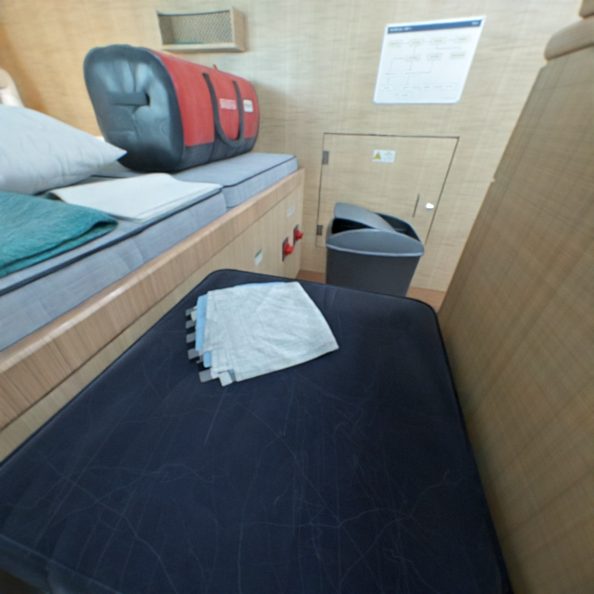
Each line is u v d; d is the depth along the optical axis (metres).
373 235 0.907
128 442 0.281
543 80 0.336
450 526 0.234
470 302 0.415
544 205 0.285
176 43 1.150
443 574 0.210
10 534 0.233
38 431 0.304
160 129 0.749
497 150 1.097
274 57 1.143
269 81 1.191
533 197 0.306
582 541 0.188
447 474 0.267
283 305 0.444
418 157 1.181
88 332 0.363
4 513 0.241
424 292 1.448
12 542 0.228
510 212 0.347
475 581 0.210
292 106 1.215
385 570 0.209
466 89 1.031
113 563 0.215
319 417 0.305
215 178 0.787
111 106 0.753
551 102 0.310
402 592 0.201
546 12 0.893
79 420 0.305
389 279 0.980
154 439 0.283
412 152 1.178
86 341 0.363
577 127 0.262
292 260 1.426
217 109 0.873
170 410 0.308
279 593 0.201
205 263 0.623
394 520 0.232
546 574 0.211
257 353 0.367
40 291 0.329
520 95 1.002
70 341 0.342
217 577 0.207
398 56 1.033
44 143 0.544
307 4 1.035
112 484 0.253
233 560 0.213
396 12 0.981
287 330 0.396
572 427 0.208
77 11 1.269
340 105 1.163
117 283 0.411
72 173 0.602
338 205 1.029
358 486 0.251
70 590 0.215
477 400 0.345
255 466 0.264
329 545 0.220
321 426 0.296
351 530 0.227
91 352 0.373
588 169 0.239
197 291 0.534
